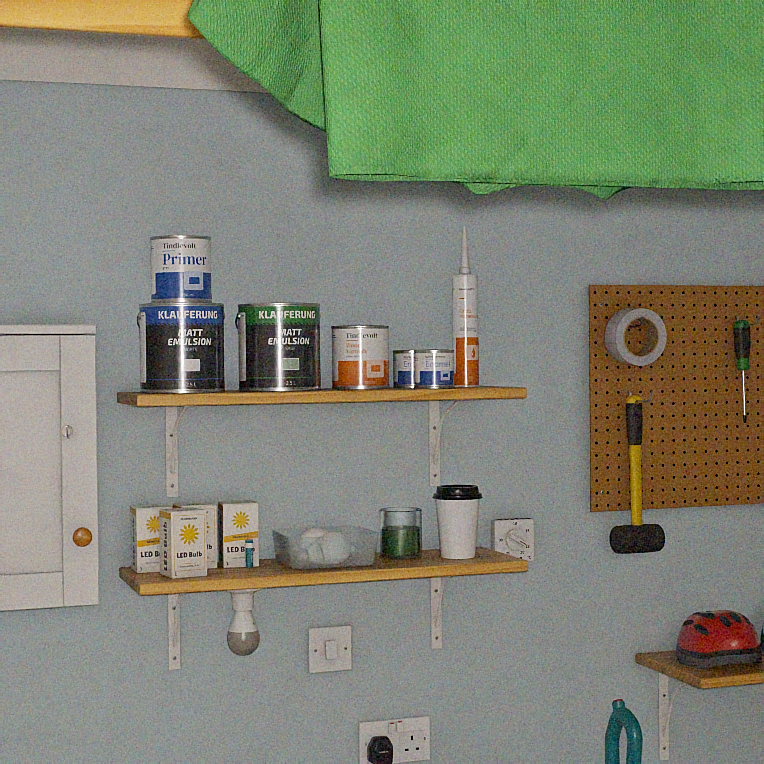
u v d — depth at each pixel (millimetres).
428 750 2914
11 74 2640
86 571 2524
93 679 2705
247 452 2795
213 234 2769
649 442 3050
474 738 2955
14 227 2650
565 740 3021
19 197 2652
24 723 2665
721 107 1039
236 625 2642
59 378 2513
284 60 982
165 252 2589
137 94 2719
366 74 941
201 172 2760
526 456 2985
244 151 2787
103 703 2712
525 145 991
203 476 2768
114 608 2716
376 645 2884
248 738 2802
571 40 1001
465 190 2935
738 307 3116
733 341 3113
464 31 977
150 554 2644
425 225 2908
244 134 2786
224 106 2773
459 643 2942
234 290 2784
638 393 3040
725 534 3139
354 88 937
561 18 998
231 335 2783
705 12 1039
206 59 2737
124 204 2714
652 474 3053
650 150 1024
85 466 2521
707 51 1040
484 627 2959
